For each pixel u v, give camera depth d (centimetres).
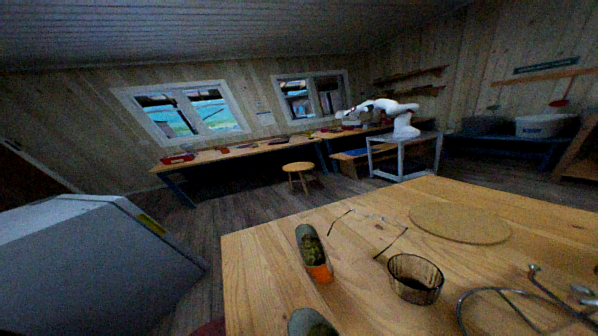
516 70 163.9
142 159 243.3
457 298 27.5
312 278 34.1
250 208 168.4
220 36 167.9
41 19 113.6
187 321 77.8
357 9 154.6
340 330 25.6
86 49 157.7
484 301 26.6
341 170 214.4
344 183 193.6
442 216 44.9
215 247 121.9
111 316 65.2
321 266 29.1
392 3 152.9
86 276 60.6
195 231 143.9
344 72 280.2
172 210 187.5
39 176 198.4
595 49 128.8
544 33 142.4
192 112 241.2
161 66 205.8
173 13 126.0
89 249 61.9
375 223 47.0
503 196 50.7
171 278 84.9
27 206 77.2
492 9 157.4
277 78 252.7
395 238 41.0
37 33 125.8
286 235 47.3
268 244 44.9
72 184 228.9
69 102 194.4
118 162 235.6
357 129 225.1
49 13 108.9
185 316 80.0
